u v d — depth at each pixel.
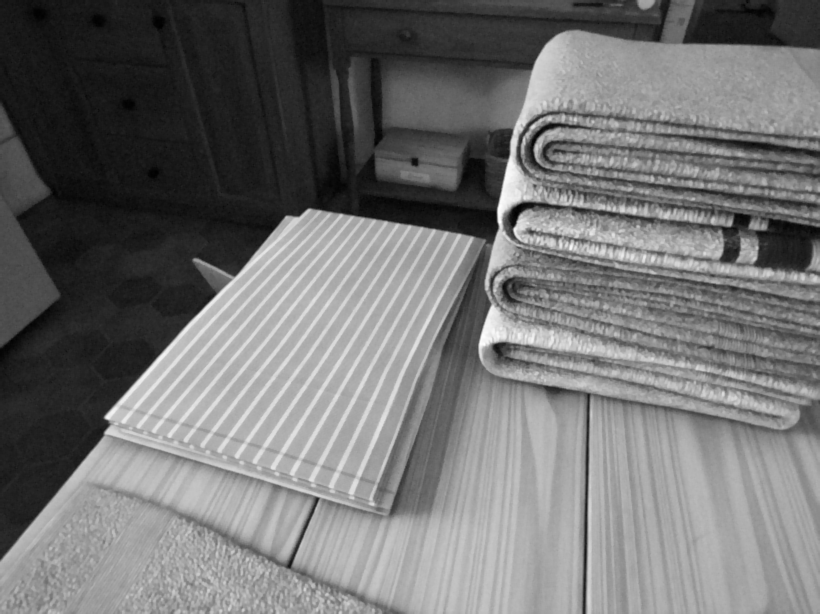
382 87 2.021
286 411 0.407
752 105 0.307
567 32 0.411
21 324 1.577
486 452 0.402
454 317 0.499
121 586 0.328
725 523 0.360
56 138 2.022
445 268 0.543
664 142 0.300
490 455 0.400
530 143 0.325
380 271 0.538
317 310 0.495
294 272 0.537
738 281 0.351
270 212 1.989
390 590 0.329
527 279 0.401
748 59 0.364
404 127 2.102
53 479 1.261
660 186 0.321
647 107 0.300
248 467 0.380
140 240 2.011
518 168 0.339
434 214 2.138
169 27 1.621
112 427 0.411
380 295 0.511
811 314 0.353
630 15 1.325
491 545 0.350
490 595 0.327
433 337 0.469
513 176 0.381
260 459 0.375
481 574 0.336
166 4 1.578
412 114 2.059
